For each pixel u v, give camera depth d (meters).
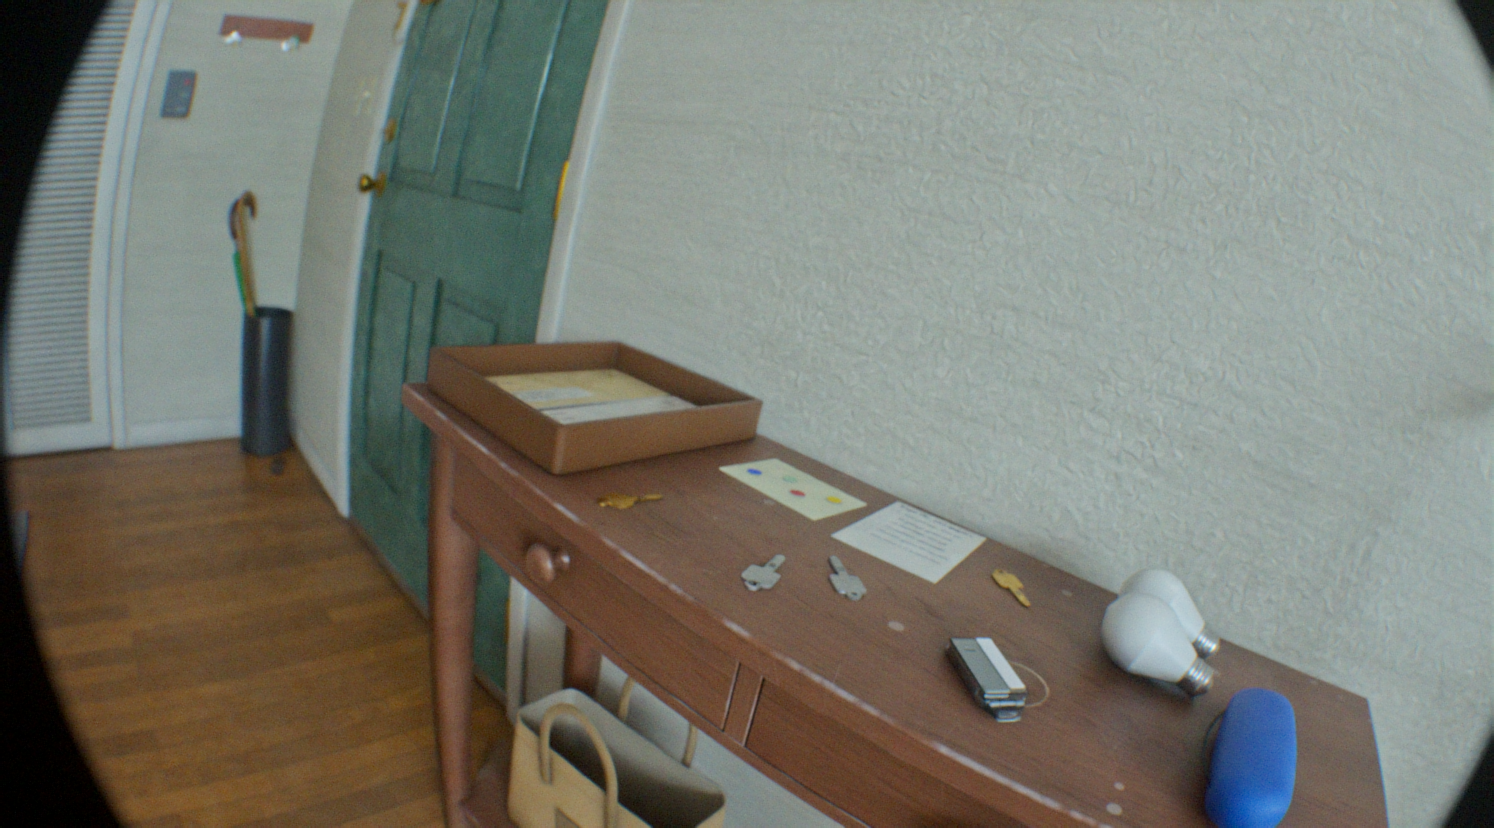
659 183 0.955
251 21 1.566
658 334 0.971
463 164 1.312
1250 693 0.387
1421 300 0.426
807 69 0.802
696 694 0.524
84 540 1.134
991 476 0.708
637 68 0.974
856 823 0.443
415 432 1.467
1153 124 0.576
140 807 0.627
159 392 1.730
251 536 1.553
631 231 0.993
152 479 1.558
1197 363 0.575
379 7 1.665
